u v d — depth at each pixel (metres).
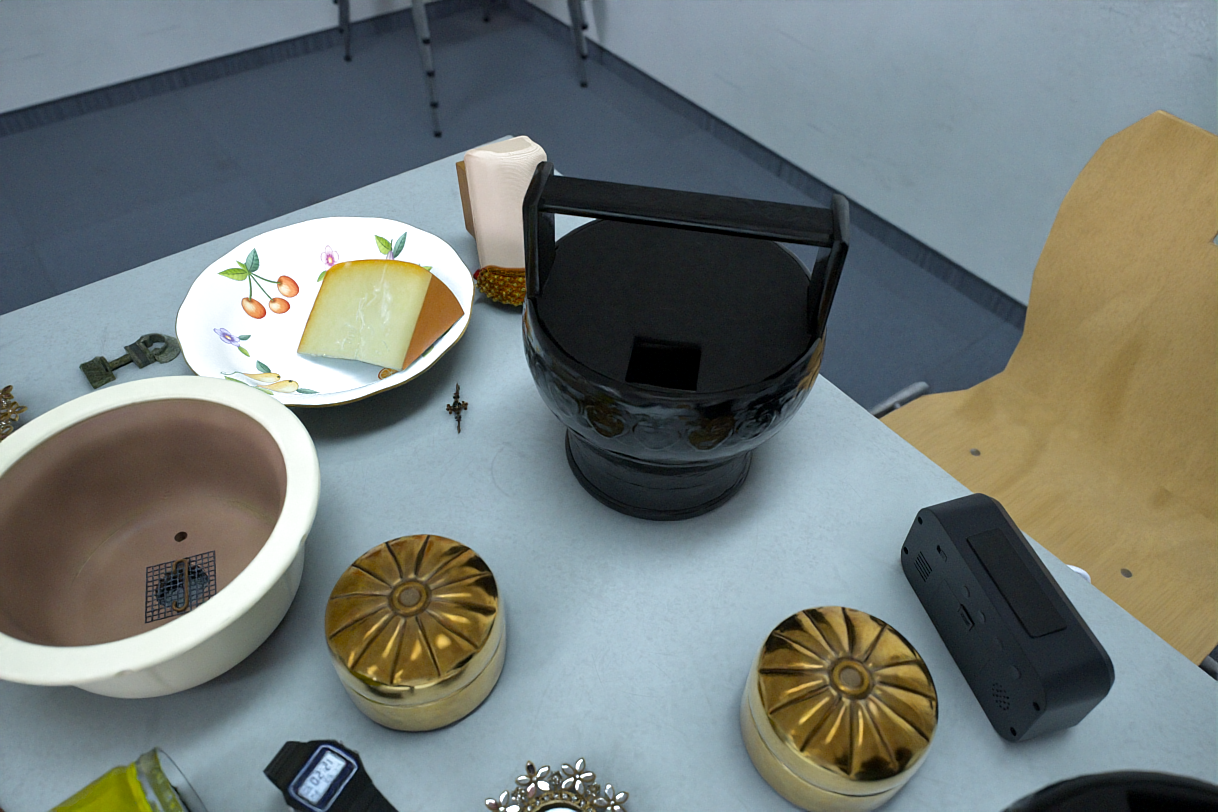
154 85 2.410
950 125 1.785
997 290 1.863
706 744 0.488
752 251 0.559
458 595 0.471
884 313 1.885
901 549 0.566
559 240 0.559
